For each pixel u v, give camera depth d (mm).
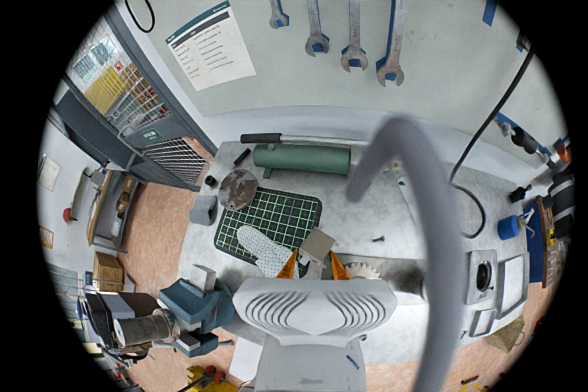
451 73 166
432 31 115
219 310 304
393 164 380
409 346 225
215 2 115
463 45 101
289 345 64
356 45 179
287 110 412
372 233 374
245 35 196
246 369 361
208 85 314
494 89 125
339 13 146
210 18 145
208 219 437
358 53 191
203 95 346
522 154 179
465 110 218
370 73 245
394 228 369
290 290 70
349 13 142
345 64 217
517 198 253
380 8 117
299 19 166
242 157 517
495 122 185
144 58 190
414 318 260
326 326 61
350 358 55
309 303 63
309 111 404
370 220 388
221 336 943
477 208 331
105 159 995
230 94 346
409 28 131
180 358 769
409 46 163
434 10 77
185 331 192
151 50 177
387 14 123
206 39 190
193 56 224
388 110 316
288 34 197
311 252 246
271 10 149
